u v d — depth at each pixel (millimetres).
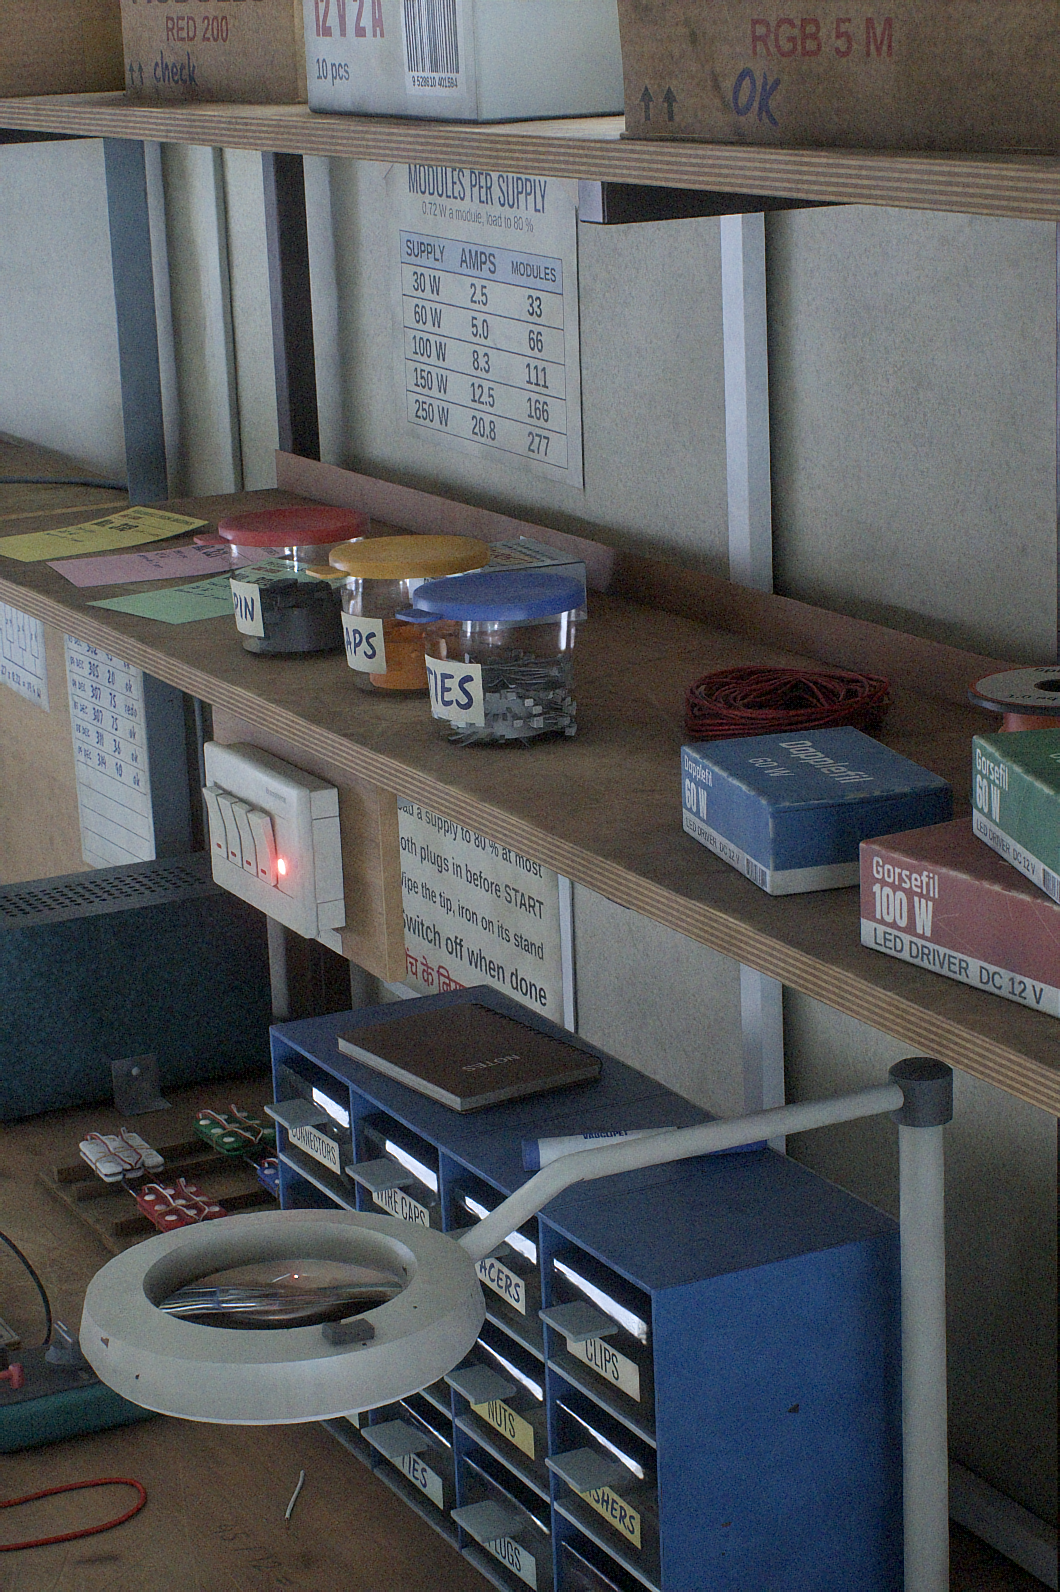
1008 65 1163
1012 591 1761
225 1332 1413
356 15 1629
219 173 2672
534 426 2238
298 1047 2025
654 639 1932
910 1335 1641
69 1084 2666
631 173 1353
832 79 1241
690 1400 1657
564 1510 1772
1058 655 1653
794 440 1938
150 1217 2378
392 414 2448
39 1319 2272
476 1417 1888
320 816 1801
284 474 2531
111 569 2226
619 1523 1712
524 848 1543
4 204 3192
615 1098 1909
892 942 1309
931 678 1759
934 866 1278
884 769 1439
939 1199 1623
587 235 2131
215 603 2093
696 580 1974
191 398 2817
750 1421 1677
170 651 1956
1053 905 1220
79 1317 2272
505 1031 2002
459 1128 1871
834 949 1326
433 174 2320
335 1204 2110
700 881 1430
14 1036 2635
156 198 2820
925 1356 1641
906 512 1842
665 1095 1911
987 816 1295
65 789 3194
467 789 1604
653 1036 2219
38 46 2092
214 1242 1520
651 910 1437
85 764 3125
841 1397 1701
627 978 2241
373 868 1775
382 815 1758
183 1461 2047
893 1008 1267
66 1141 2614
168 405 2870
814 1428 1697
